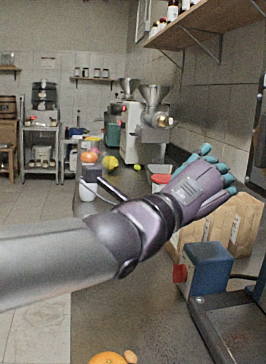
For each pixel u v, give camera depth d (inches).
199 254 18.72
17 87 143.43
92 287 20.26
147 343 15.25
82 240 9.06
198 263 17.93
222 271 18.54
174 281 19.16
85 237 9.24
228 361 12.52
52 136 149.05
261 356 12.55
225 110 43.69
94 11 138.72
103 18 140.71
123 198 13.63
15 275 6.75
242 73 38.21
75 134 142.88
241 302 17.33
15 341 45.47
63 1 134.15
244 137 38.26
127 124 55.57
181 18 37.76
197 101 54.85
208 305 17.09
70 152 146.35
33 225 8.52
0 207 104.96
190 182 14.25
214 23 37.80
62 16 136.58
